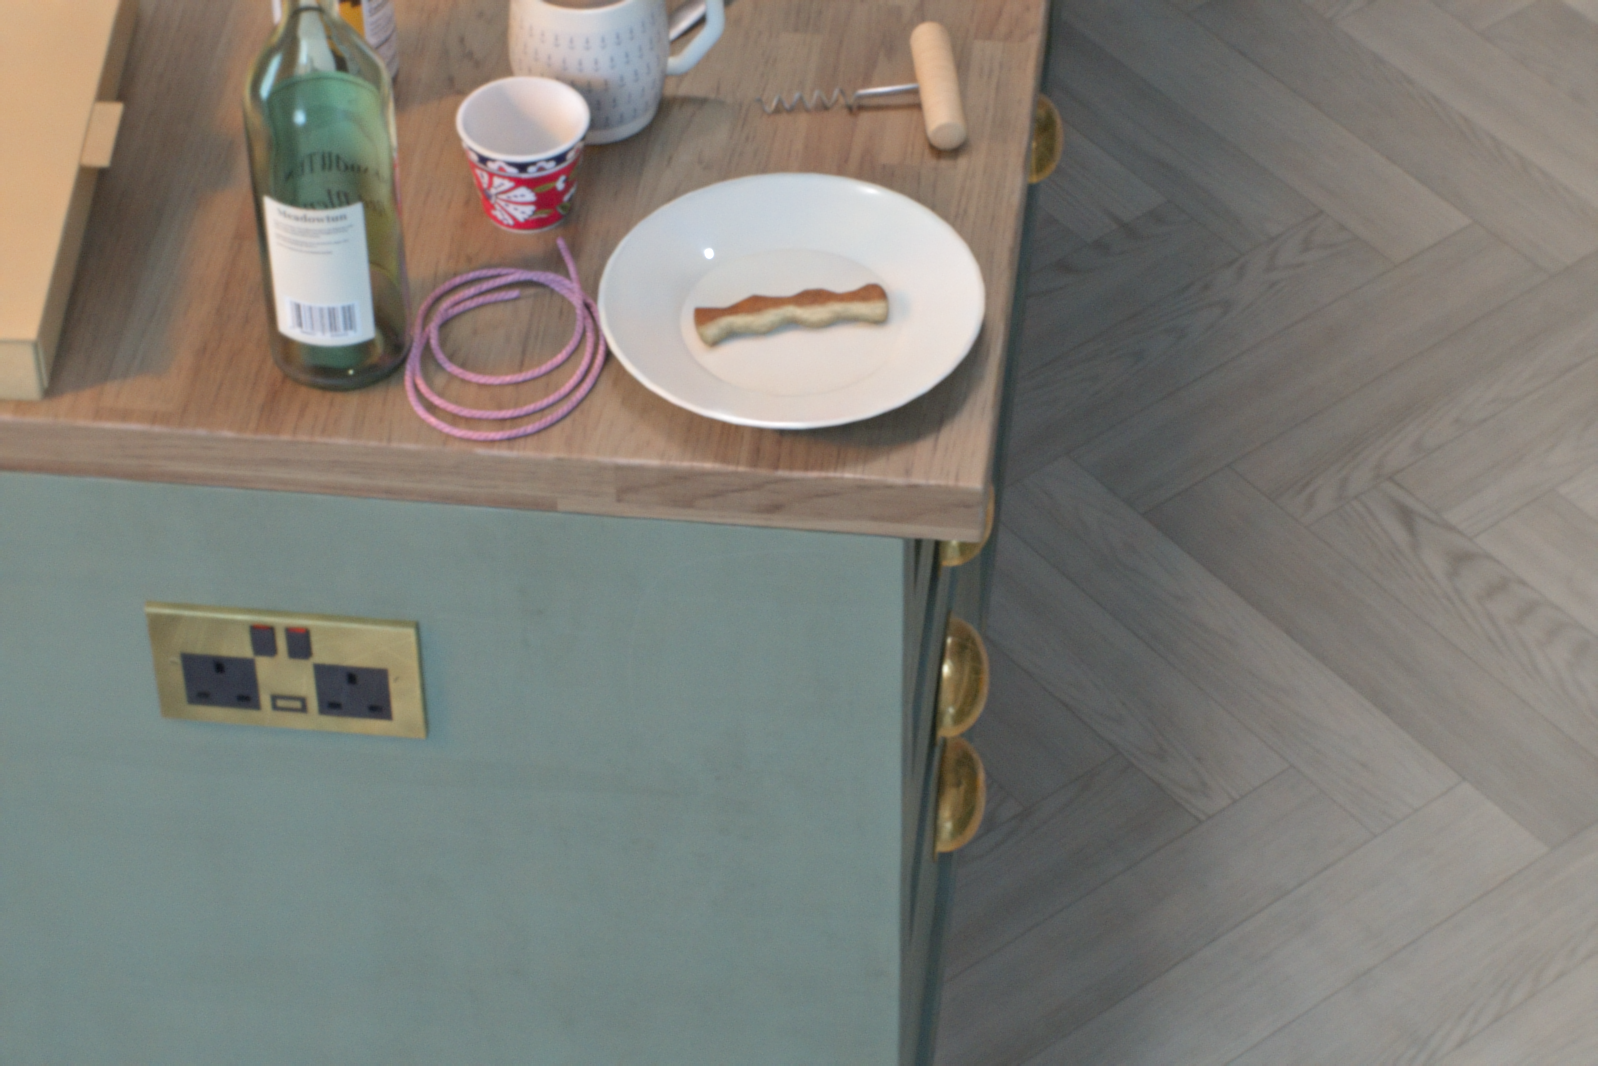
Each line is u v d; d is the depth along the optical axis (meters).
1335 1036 3.268
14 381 2.394
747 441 2.379
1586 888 3.366
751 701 2.480
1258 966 3.315
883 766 2.504
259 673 2.499
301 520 2.423
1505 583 3.590
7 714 2.554
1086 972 3.312
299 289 2.356
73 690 2.534
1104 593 3.584
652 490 2.380
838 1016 2.654
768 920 2.603
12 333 2.372
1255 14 4.099
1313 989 3.299
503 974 2.661
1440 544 3.621
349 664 2.486
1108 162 3.954
